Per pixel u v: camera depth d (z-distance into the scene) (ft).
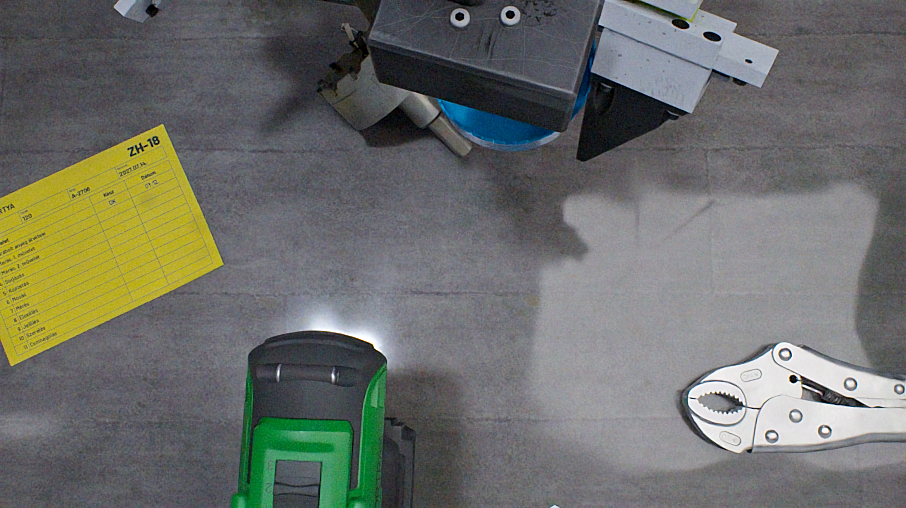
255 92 1.892
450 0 0.851
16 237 1.838
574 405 1.779
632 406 1.779
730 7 1.921
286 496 1.034
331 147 1.871
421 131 1.876
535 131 1.364
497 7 0.849
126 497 1.752
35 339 1.802
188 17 1.920
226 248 1.835
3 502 1.751
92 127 1.880
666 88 1.062
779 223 1.840
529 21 0.845
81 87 1.895
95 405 1.782
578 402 1.780
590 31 0.841
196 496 1.752
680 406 1.778
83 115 1.884
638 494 1.750
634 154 1.866
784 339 1.800
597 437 1.769
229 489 1.754
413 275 1.825
